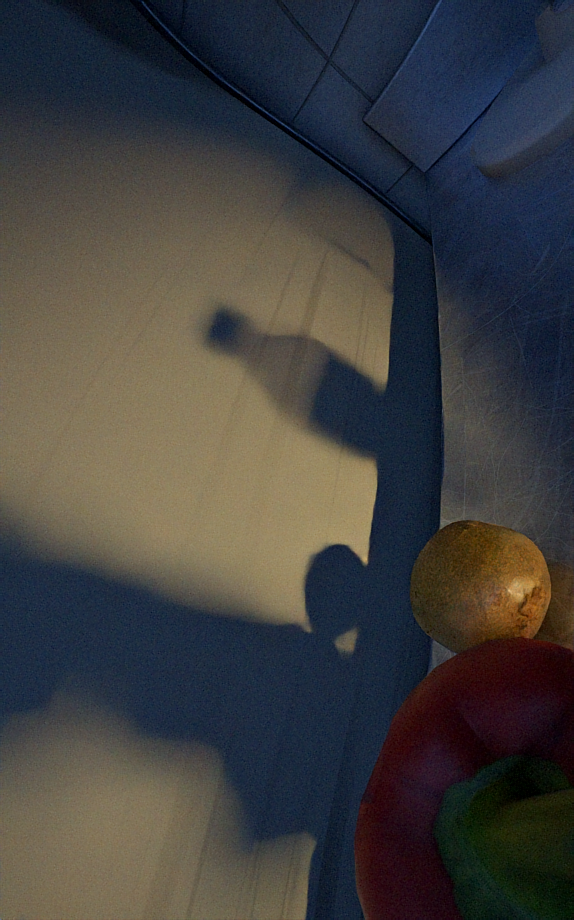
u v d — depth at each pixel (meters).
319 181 0.392
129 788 0.138
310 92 0.381
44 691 0.136
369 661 0.222
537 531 0.144
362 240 0.387
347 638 0.220
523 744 0.065
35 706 0.132
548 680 0.067
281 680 0.191
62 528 0.162
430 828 0.066
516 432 0.174
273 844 0.157
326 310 0.308
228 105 0.360
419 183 0.447
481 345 0.219
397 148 0.400
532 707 0.066
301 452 0.246
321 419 0.265
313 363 0.279
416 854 0.064
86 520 0.169
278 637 0.199
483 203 0.276
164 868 0.133
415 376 0.344
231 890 0.142
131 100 0.280
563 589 0.125
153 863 0.132
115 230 0.227
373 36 0.332
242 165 0.327
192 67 0.352
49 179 0.212
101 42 0.285
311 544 0.228
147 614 0.170
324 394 0.274
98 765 0.136
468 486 0.187
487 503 0.173
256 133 0.366
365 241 0.389
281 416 0.247
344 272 0.343
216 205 0.286
